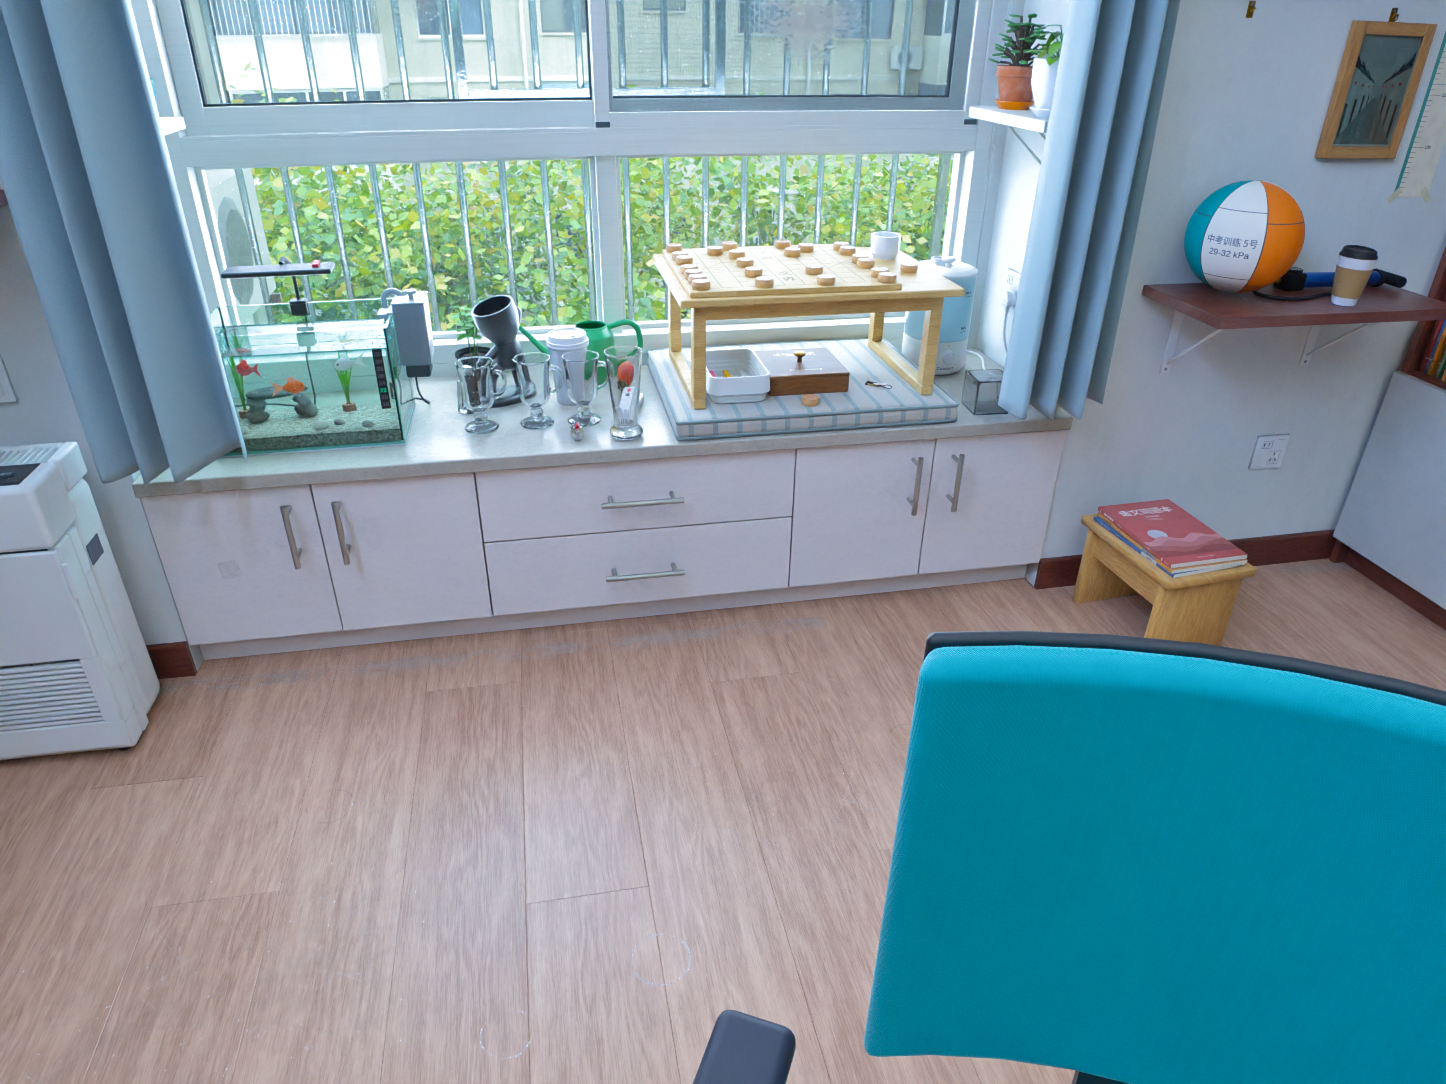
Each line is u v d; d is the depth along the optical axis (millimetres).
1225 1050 612
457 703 1844
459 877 1468
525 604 1985
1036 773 537
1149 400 2042
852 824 1573
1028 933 606
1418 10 1725
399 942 1361
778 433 1897
